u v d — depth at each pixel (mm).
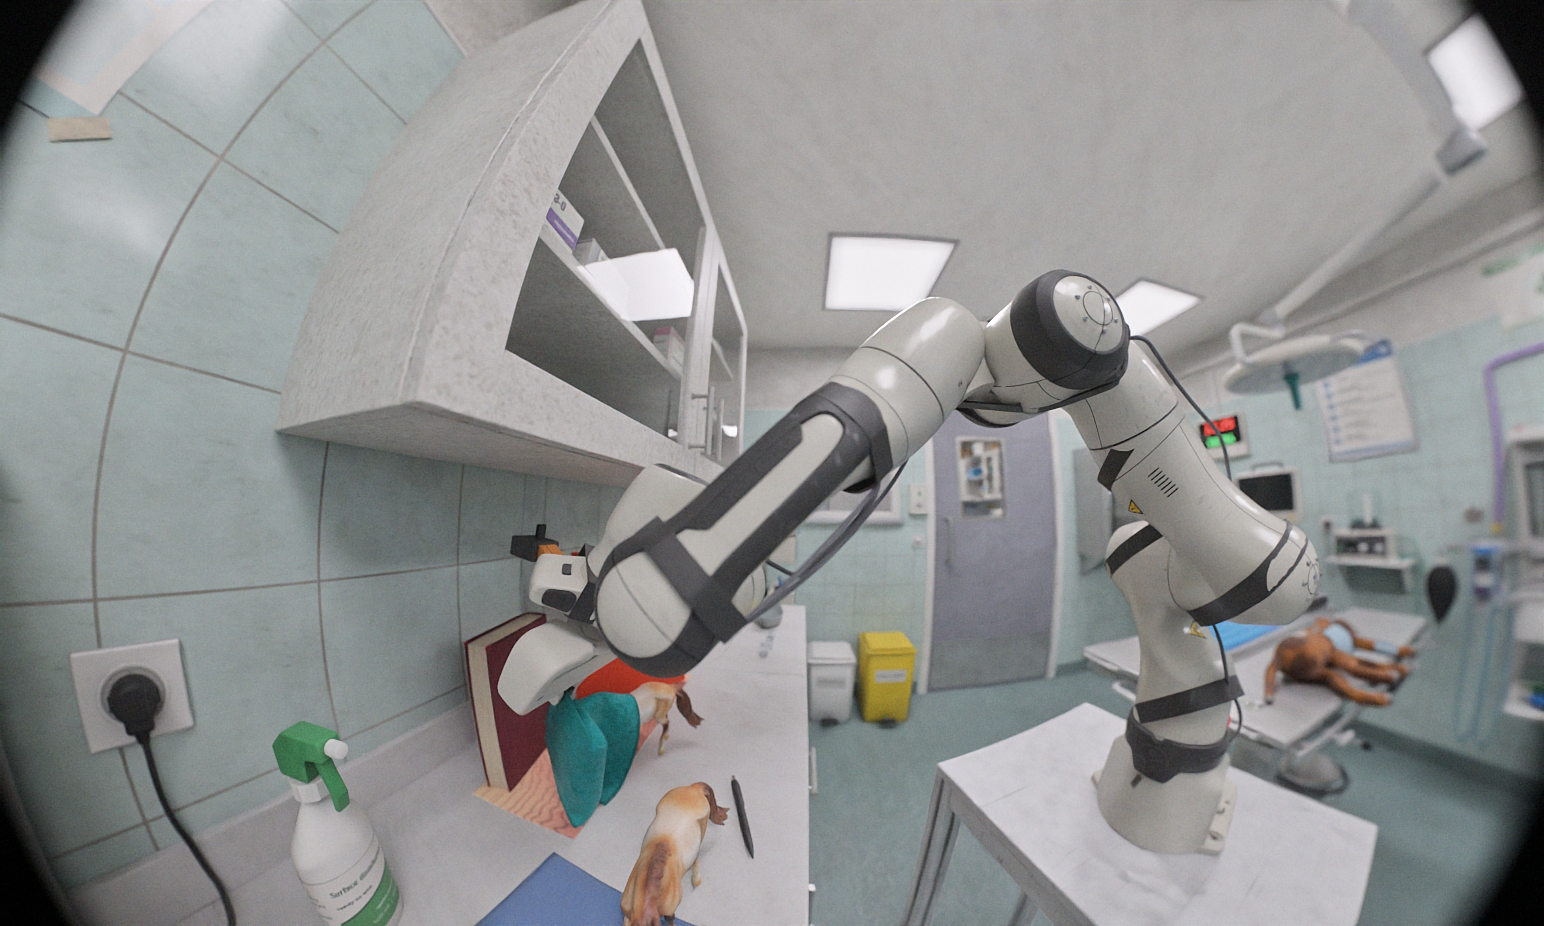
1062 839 206
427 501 350
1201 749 154
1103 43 327
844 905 609
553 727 315
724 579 190
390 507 294
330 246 180
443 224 147
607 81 226
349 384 139
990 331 268
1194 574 197
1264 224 511
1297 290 374
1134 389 222
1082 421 276
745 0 416
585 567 298
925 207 1043
